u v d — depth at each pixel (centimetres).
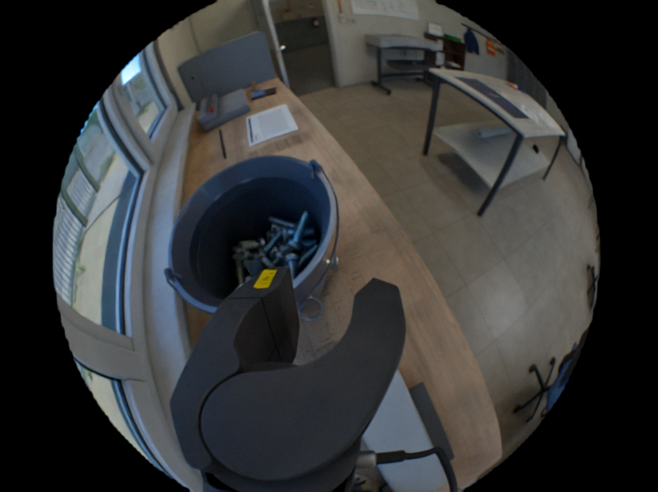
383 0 138.0
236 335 8.7
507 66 242.8
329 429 5.4
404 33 206.4
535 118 87.1
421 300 48.3
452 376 39.3
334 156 72.9
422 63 234.1
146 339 37.6
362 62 250.3
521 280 127.4
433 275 141.2
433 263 145.0
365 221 59.6
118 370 22.4
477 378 37.7
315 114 247.2
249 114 98.5
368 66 258.6
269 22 111.9
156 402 29.4
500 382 99.1
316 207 42.9
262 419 5.6
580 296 100.4
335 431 5.3
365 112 238.4
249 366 8.6
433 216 161.6
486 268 137.0
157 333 38.1
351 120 231.8
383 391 6.5
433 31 189.4
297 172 41.7
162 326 38.8
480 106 243.0
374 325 9.1
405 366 42.3
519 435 64.5
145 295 42.8
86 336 17.3
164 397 31.3
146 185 57.0
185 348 37.3
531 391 85.3
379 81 255.9
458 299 131.2
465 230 152.8
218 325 9.0
